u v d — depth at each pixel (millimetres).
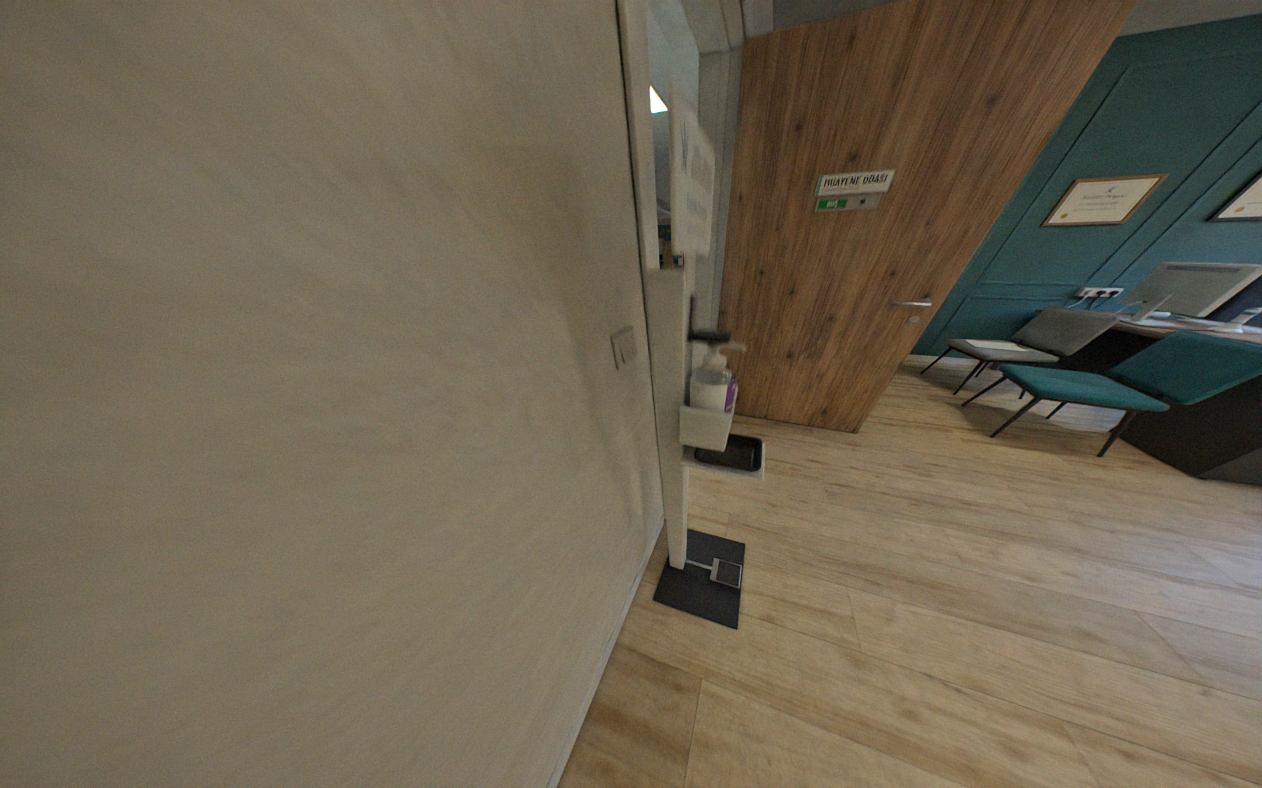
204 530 124
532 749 457
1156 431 1486
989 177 889
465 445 237
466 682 291
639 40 338
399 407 186
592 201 333
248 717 148
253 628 144
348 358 158
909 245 1057
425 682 245
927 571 961
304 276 137
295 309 137
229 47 109
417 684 238
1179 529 1096
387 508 191
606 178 350
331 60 133
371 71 145
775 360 1552
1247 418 1227
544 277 285
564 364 343
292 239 132
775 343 1486
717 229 1266
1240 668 731
